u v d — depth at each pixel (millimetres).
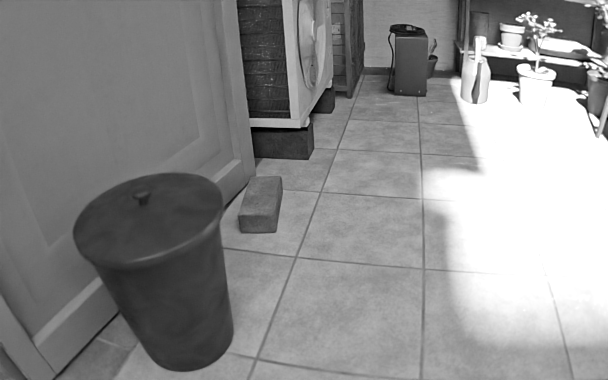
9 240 555
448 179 1217
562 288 766
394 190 1181
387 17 2308
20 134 557
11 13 490
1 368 594
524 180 1180
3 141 526
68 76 629
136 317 580
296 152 1377
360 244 975
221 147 1131
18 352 550
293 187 1233
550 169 1231
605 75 1679
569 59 1914
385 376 648
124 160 798
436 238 972
